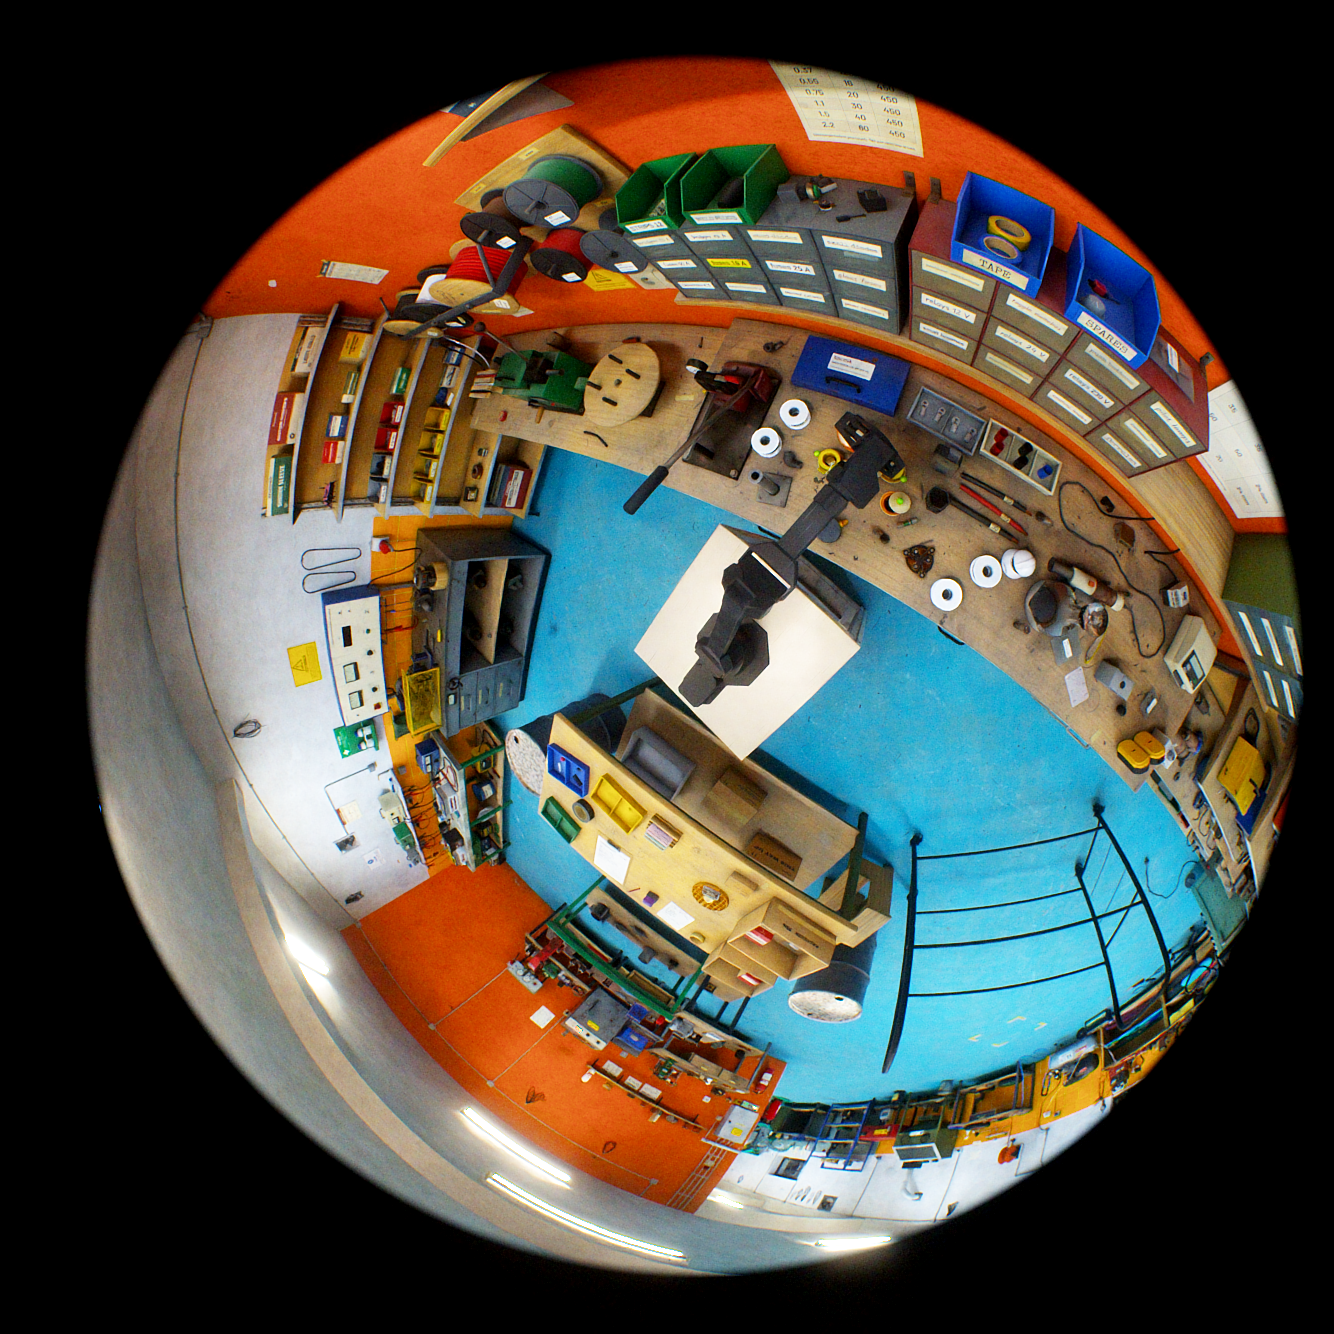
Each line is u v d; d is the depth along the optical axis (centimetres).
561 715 155.5
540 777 198.0
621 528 212.7
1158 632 37.6
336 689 169.9
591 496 218.0
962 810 151.3
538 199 19.4
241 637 98.0
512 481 209.3
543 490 238.1
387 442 126.6
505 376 96.5
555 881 392.1
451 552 182.6
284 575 116.6
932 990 175.7
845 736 177.2
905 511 66.0
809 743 188.1
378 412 120.3
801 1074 299.7
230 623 87.5
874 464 45.8
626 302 78.6
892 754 166.4
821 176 13.2
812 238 21.7
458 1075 161.8
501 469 206.1
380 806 252.2
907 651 152.5
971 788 147.2
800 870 188.0
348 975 154.1
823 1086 290.1
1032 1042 113.8
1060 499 48.1
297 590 129.4
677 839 130.2
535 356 91.3
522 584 255.6
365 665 186.8
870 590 154.8
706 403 73.1
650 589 213.3
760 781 186.7
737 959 126.3
